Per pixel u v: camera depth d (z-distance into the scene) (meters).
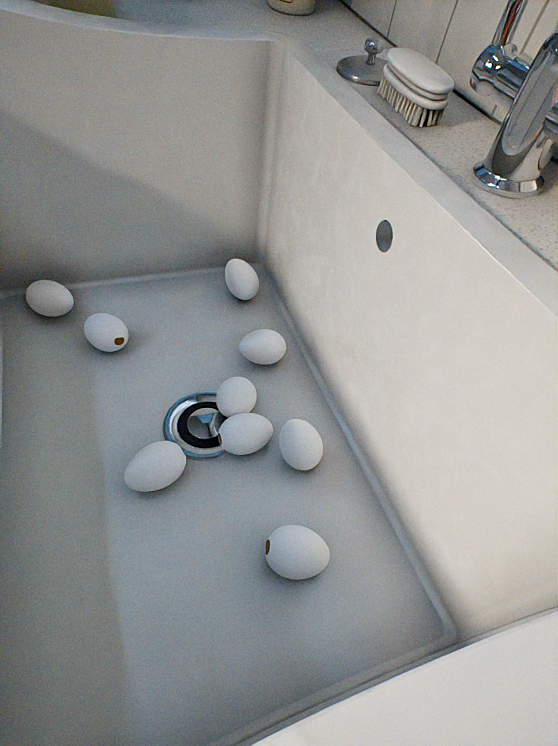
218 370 0.532
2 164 0.477
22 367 0.507
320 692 0.342
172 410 0.487
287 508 0.430
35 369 0.507
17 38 0.420
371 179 0.365
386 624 0.376
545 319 0.241
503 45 0.345
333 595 0.385
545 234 0.316
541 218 0.330
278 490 0.441
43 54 0.430
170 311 0.588
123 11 0.513
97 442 0.456
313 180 0.461
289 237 0.550
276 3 0.582
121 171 0.515
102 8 0.467
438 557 0.379
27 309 0.564
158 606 0.368
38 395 0.485
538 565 0.280
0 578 0.372
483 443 0.301
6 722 0.322
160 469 0.402
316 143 0.441
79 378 0.505
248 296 0.598
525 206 0.339
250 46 0.471
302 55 0.455
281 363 0.549
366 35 0.567
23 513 0.405
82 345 0.536
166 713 0.327
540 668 0.132
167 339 0.556
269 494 0.437
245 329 0.581
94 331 0.502
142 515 0.413
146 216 0.563
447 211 0.293
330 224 0.444
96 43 0.434
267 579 0.388
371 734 0.118
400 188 0.333
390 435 0.412
